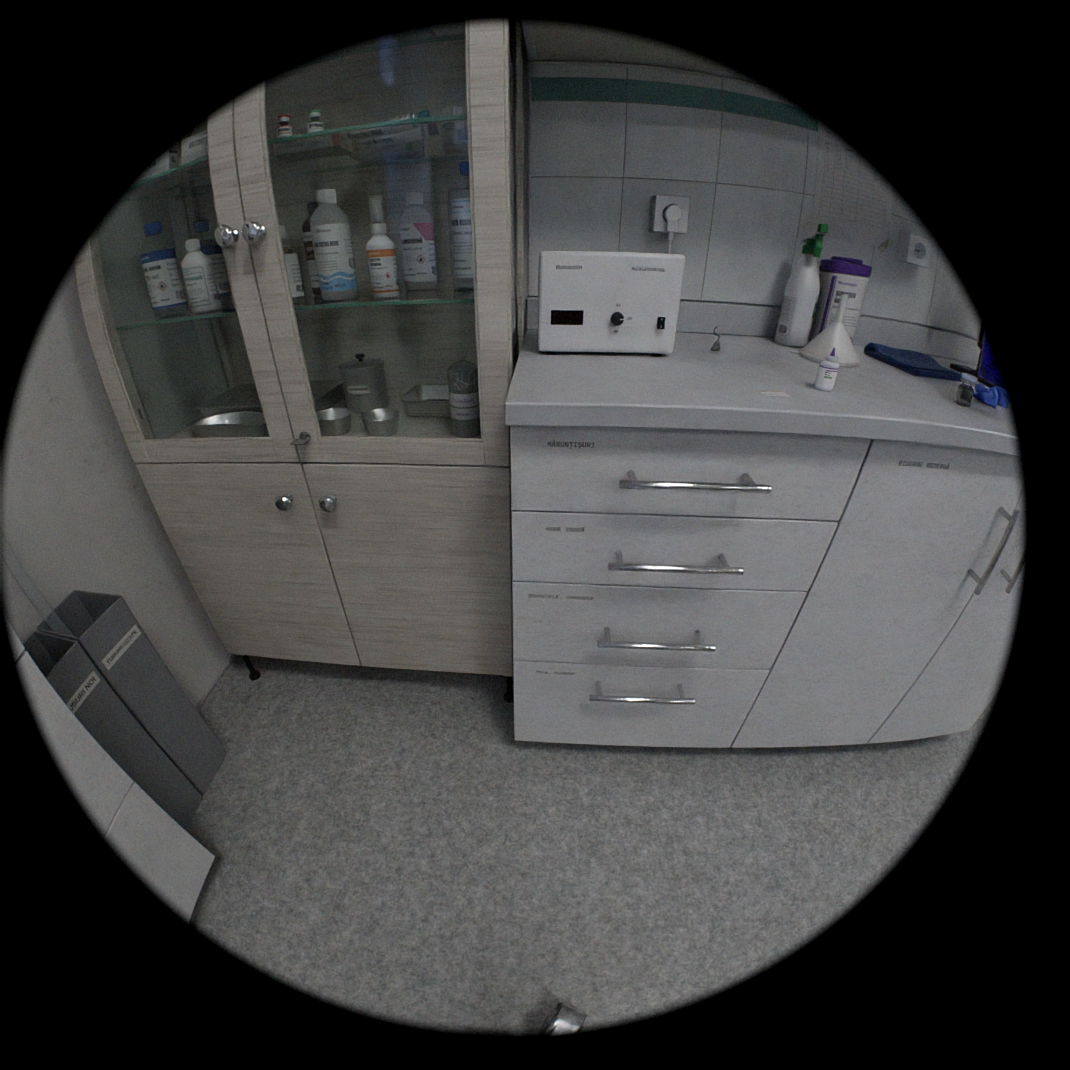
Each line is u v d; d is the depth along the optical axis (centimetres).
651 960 70.2
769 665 81.2
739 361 75.9
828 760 102.2
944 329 93.6
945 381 73.0
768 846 86.6
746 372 69.0
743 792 97.5
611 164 85.1
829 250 89.0
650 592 73.5
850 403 56.4
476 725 115.3
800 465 59.1
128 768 74.8
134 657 78.9
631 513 66.2
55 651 69.1
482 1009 63.8
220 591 103.8
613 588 73.6
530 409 55.6
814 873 80.1
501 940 74.6
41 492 71.1
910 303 92.1
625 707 90.9
